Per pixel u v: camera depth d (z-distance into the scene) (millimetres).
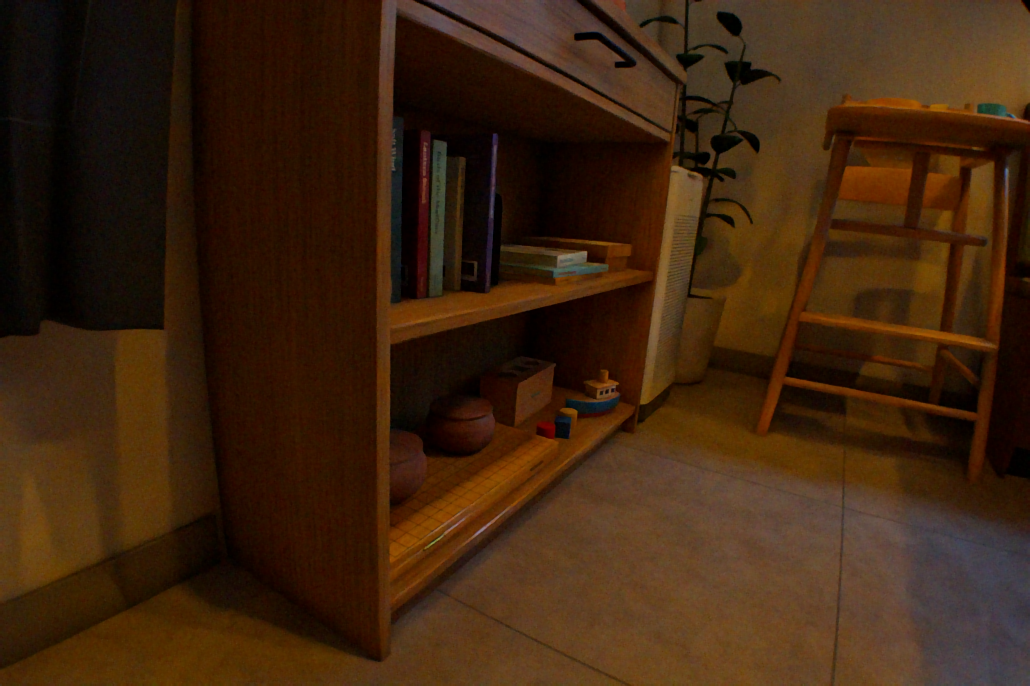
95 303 439
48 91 388
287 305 528
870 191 1380
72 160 404
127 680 499
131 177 442
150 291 471
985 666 555
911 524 890
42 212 414
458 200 681
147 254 464
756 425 1267
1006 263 1299
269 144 498
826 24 1445
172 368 610
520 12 552
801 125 1545
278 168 497
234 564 704
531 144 1159
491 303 636
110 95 406
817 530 870
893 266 1487
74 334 511
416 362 974
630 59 733
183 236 590
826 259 1584
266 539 645
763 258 1683
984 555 790
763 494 986
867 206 1494
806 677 566
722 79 1637
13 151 354
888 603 687
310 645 582
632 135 1002
